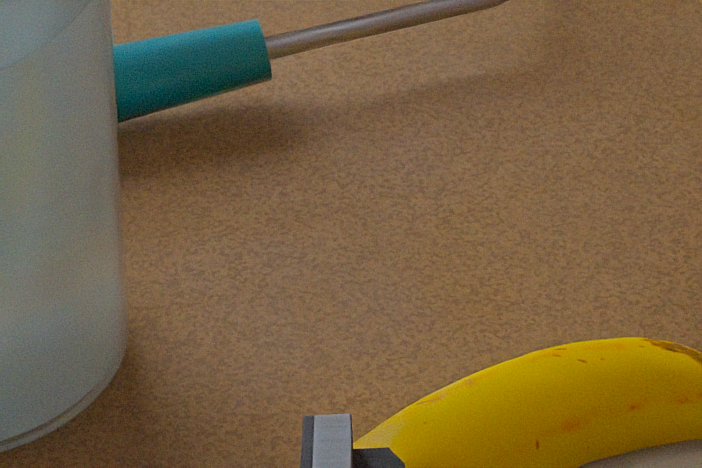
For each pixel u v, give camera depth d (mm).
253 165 536
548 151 529
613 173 516
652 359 406
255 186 526
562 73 567
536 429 392
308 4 624
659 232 489
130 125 563
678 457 411
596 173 516
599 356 406
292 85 576
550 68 571
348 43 597
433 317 465
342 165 532
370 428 430
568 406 396
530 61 576
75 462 428
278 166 534
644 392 401
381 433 388
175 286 486
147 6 633
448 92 563
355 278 483
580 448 397
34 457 431
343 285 480
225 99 572
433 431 387
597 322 457
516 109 551
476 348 452
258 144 546
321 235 501
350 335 461
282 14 619
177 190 528
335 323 466
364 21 564
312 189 522
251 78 556
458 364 448
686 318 455
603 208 501
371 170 528
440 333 459
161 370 456
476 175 521
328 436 213
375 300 473
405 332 460
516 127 542
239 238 504
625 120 540
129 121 565
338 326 465
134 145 552
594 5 605
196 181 531
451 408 393
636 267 476
